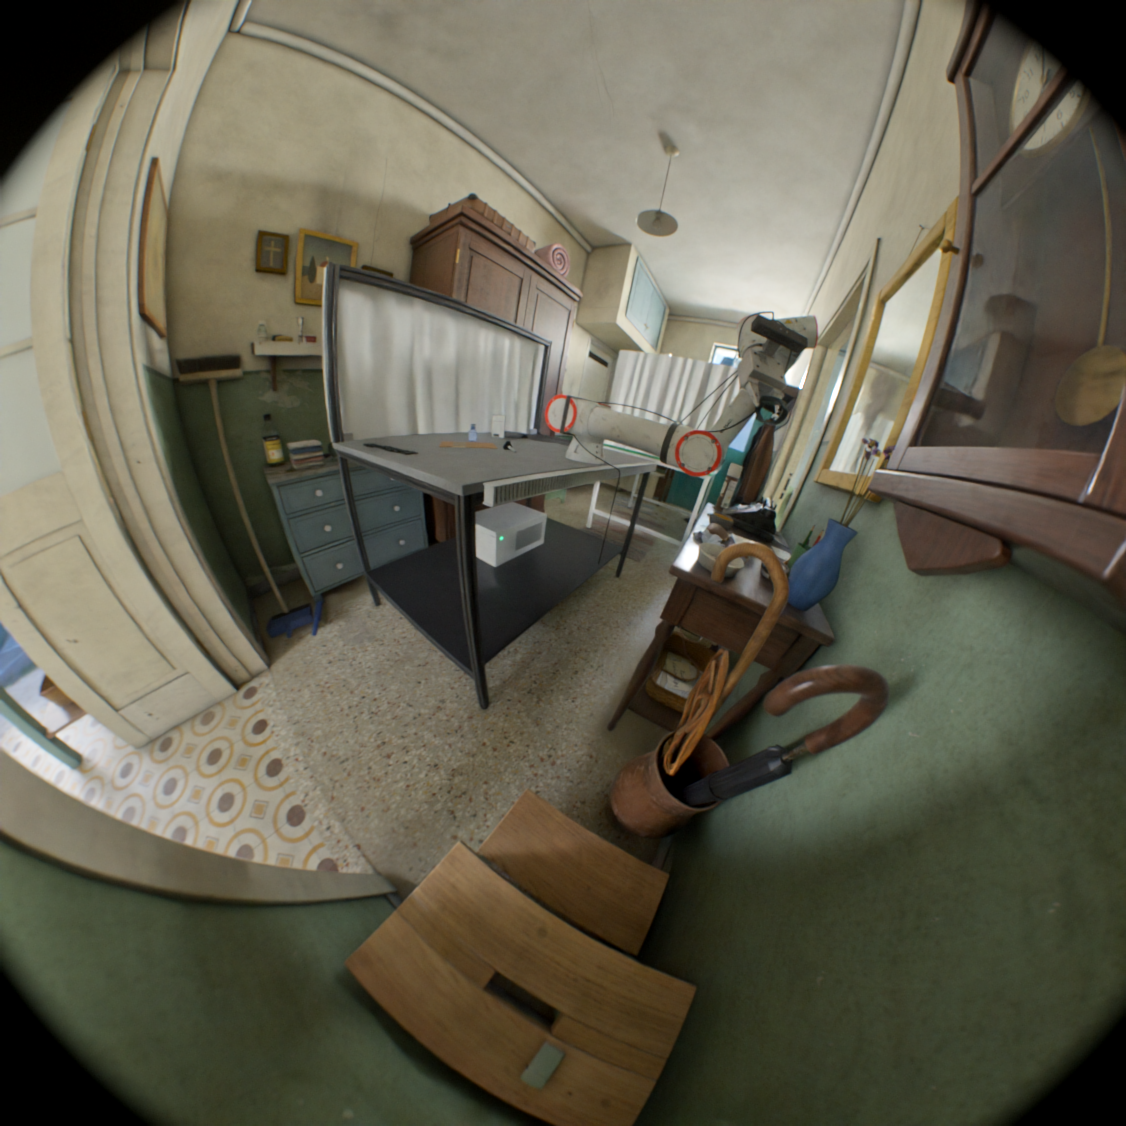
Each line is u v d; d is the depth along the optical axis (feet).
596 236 5.110
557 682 3.574
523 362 4.643
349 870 1.231
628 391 6.025
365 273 1.692
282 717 2.060
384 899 1.048
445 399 3.675
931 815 0.329
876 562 1.169
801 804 0.896
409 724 2.584
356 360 2.302
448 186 2.328
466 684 3.243
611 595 5.609
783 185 1.892
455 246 2.488
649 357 5.380
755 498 6.887
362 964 0.347
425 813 1.870
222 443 1.965
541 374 5.078
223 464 2.232
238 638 2.018
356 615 3.714
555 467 2.363
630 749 2.878
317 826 1.402
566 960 0.547
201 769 1.166
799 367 5.559
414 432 3.588
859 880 0.398
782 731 1.434
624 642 4.482
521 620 3.458
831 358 3.892
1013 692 0.256
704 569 1.736
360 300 1.927
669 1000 0.402
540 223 4.182
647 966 0.534
